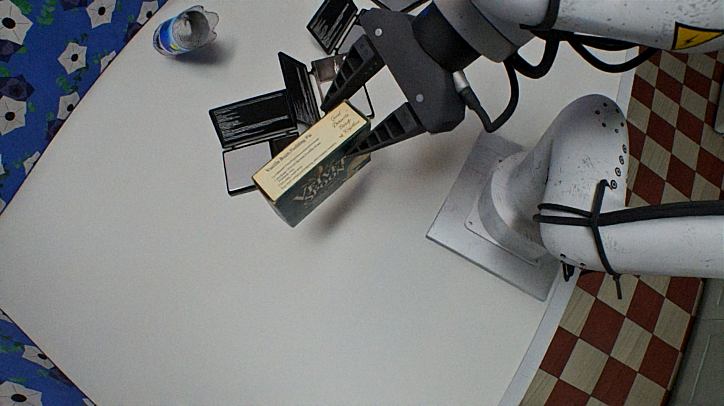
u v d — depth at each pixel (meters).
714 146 1.582
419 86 0.278
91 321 0.551
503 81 0.676
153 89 0.682
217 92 0.674
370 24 0.292
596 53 0.704
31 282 0.569
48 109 0.616
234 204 0.610
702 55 1.768
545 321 0.552
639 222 0.244
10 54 0.504
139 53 0.714
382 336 0.549
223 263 0.582
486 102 0.662
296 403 0.520
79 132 0.660
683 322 1.324
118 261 0.582
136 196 0.617
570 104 0.356
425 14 0.258
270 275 0.576
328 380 0.530
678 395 1.141
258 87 0.675
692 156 1.563
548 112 0.657
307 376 0.532
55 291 0.565
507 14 0.187
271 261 0.583
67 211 0.610
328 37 0.682
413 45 0.273
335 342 0.547
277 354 0.542
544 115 0.655
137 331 0.548
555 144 0.351
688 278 1.381
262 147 0.622
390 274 0.575
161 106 0.670
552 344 1.330
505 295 0.563
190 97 0.673
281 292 0.569
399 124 0.326
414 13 0.725
